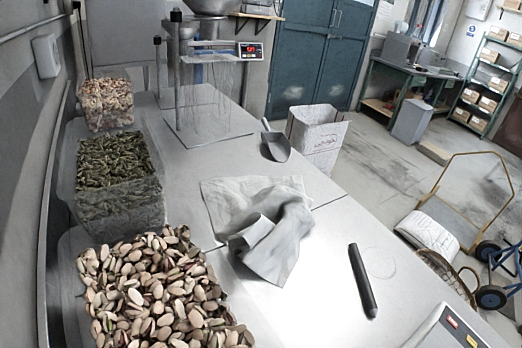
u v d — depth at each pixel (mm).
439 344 230
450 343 230
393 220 1748
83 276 230
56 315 210
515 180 2623
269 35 2134
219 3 466
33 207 278
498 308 1089
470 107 3921
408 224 1565
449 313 291
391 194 2001
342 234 446
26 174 278
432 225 1533
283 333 297
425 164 2525
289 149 629
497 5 2767
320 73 2741
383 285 364
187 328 213
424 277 379
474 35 3424
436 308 308
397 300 343
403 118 2783
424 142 2785
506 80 3207
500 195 2246
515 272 1395
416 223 1553
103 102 584
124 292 269
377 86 3462
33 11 375
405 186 2124
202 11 487
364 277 357
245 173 558
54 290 230
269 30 2101
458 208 1957
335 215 484
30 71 350
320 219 471
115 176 400
